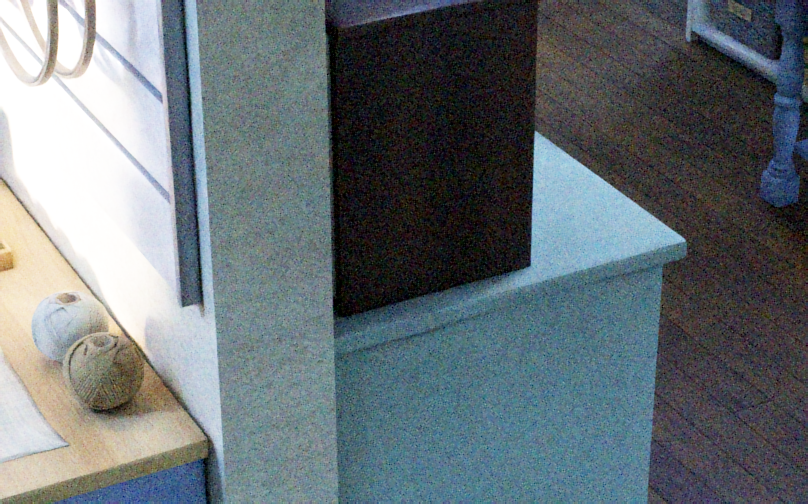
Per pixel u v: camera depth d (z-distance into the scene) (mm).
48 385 2010
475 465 2165
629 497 2304
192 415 1976
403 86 1916
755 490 3234
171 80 1744
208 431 1942
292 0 1734
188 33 1724
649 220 2182
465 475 2164
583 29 4916
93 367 1930
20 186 2366
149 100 1804
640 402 2244
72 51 1982
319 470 1985
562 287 2086
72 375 1943
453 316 2033
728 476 3268
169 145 1775
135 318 2071
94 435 1932
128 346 1959
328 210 1851
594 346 2171
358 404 2048
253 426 1921
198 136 1764
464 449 2147
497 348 2105
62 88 2049
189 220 1817
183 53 1738
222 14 1707
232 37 1722
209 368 1893
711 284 3817
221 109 1748
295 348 1903
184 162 1787
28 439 1925
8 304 2151
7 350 2069
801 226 4019
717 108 4511
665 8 5033
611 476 2274
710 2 4821
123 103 1875
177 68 1742
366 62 1884
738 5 4662
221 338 1857
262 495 1964
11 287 2183
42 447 1913
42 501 1866
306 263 1865
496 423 2152
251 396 1903
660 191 4156
